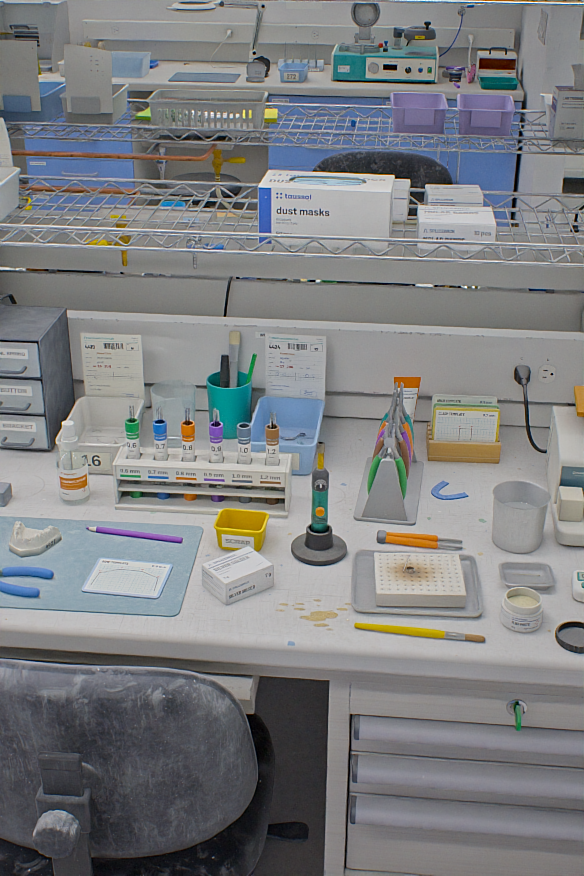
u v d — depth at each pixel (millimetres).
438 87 4820
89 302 2437
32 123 2277
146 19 5357
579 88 2187
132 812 1445
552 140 2193
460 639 1438
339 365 1958
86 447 1798
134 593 1517
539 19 4480
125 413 1960
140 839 1469
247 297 2396
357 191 1573
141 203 5270
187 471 1690
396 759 1562
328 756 1562
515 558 1614
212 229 2331
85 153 2203
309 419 1967
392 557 1568
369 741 1558
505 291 2340
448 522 1702
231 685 1488
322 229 1604
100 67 2318
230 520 1660
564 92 2171
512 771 1543
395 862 1658
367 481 1802
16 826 1481
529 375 1905
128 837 1466
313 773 2387
